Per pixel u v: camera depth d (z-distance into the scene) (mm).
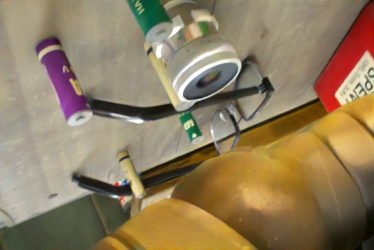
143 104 439
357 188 71
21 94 344
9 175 438
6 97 339
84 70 353
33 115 373
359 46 495
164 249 59
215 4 358
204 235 60
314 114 754
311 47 499
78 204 1480
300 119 749
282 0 395
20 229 1435
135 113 381
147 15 254
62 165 469
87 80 366
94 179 501
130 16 325
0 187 449
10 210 503
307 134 74
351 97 533
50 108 375
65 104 292
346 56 518
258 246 63
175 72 314
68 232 1446
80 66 347
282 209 65
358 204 71
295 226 65
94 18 311
